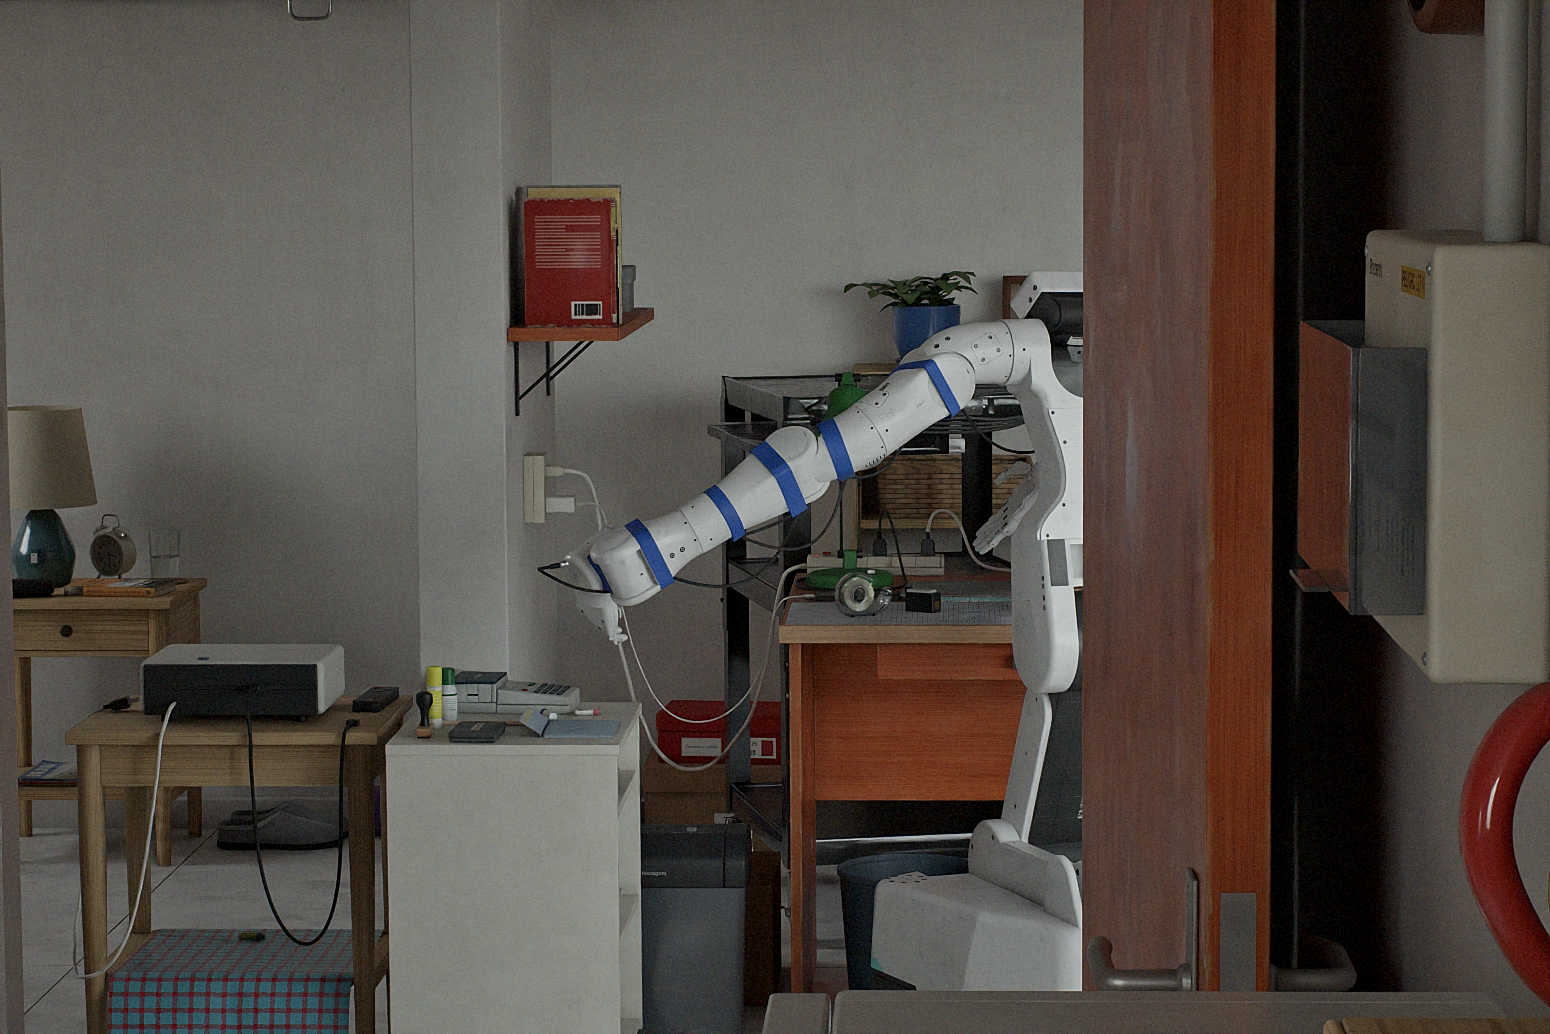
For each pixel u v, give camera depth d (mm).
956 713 6947
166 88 8324
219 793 8482
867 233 8289
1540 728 741
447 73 6138
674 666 8407
